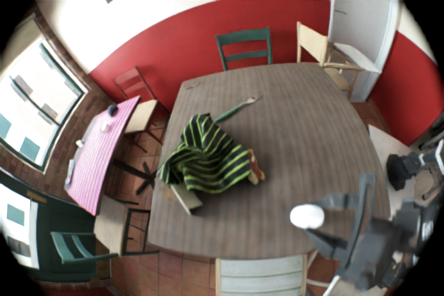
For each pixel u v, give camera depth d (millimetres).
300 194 264
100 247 814
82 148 714
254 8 564
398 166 224
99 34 595
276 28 666
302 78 453
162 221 316
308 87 420
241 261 410
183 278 706
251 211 279
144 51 848
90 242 733
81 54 688
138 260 838
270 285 313
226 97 497
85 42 601
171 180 308
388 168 282
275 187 292
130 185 1321
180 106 546
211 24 694
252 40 783
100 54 767
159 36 751
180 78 1124
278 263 364
